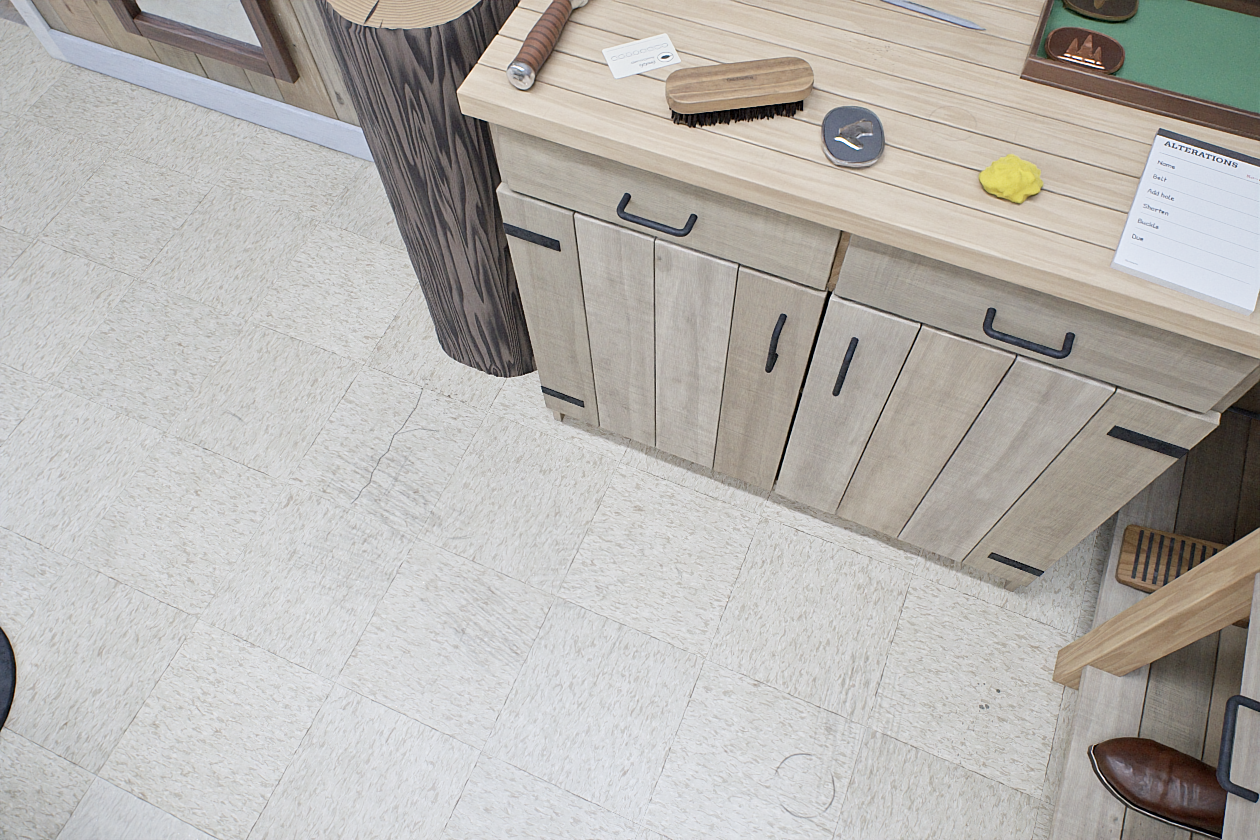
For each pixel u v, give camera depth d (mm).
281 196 2218
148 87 2387
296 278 2103
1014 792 1560
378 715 1648
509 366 1930
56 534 1827
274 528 1820
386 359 1995
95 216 2205
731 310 1277
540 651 1693
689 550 1775
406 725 1638
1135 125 1052
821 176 1030
